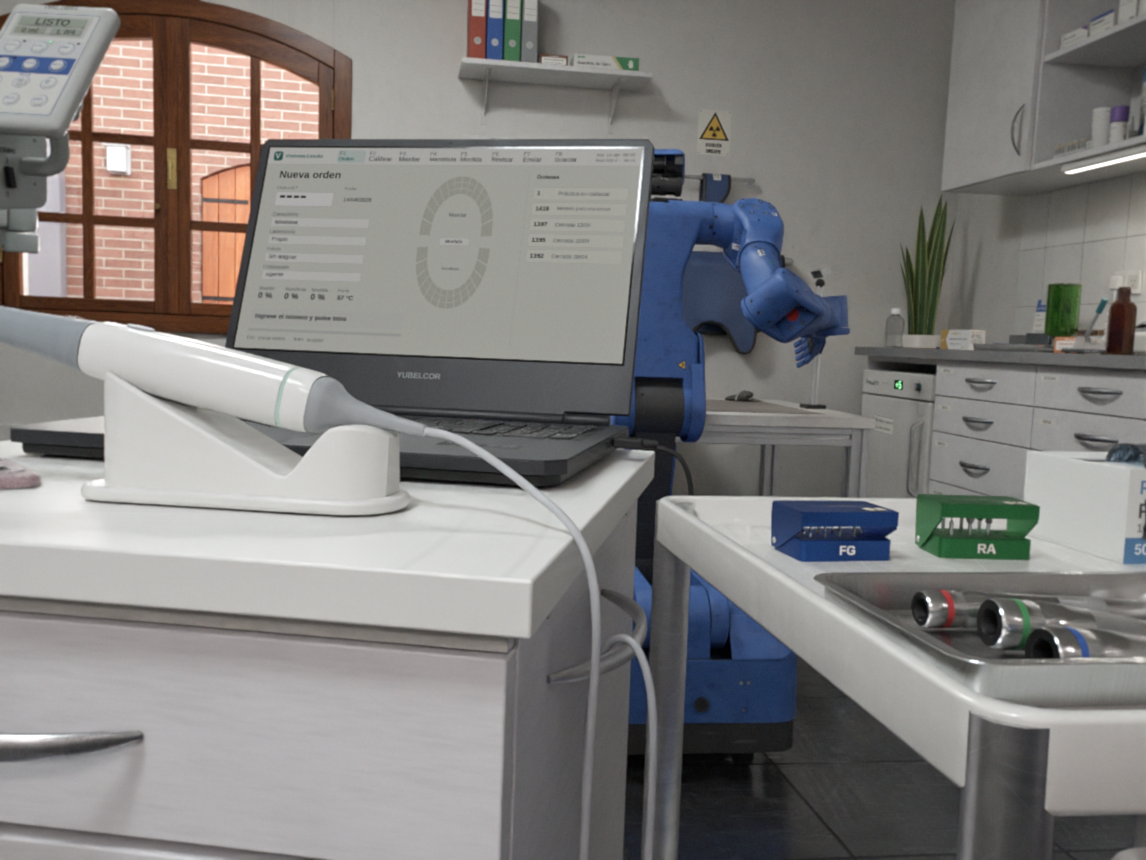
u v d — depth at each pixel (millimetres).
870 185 4162
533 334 969
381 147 1050
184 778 476
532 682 497
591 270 975
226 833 474
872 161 4154
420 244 1014
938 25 4144
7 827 504
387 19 3815
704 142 4038
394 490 579
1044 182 3434
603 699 761
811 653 419
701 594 2192
